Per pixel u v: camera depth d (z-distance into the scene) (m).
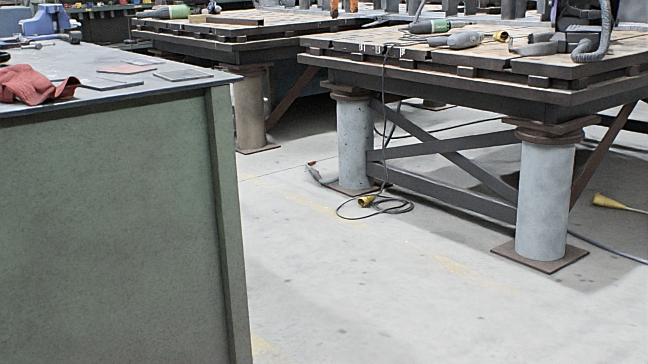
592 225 2.813
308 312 2.180
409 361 1.893
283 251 2.655
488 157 3.839
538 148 2.345
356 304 2.221
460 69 2.412
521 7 3.499
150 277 1.456
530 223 2.450
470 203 2.773
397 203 3.147
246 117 4.062
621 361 1.860
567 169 2.364
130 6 5.746
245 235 2.827
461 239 2.715
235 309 1.590
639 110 4.889
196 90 1.416
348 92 3.144
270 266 2.525
